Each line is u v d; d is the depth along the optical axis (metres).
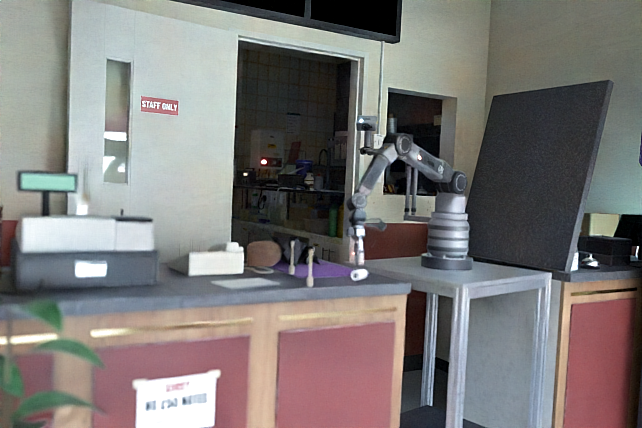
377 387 1.953
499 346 2.695
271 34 3.360
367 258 3.800
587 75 3.510
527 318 2.561
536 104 2.699
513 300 2.628
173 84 2.998
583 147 2.431
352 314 1.888
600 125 2.403
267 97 7.956
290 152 8.095
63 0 2.817
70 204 2.736
